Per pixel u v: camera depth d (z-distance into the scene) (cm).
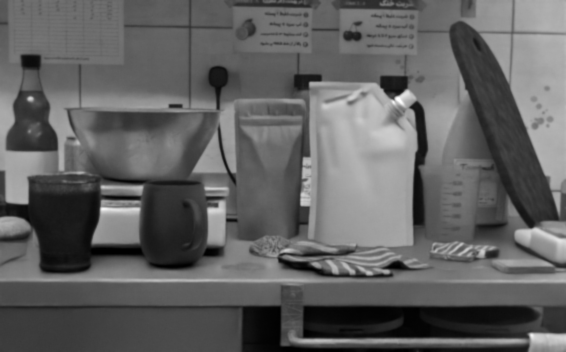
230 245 144.9
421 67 179.5
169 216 123.3
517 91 181.1
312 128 149.3
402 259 132.2
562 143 182.8
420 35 178.9
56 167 161.2
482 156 168.3
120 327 121.0
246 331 183.0
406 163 145.2
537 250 137.8
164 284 118.9
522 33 180.2
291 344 116.6
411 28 178.4
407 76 169.1
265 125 148.9
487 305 121.8
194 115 143.2
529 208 149.1
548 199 160.8
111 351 121.3
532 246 140.0
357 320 156.9
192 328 121.6
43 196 119.5
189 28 176.3
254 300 119.8
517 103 181.4
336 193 146.2
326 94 147.7
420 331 185.1
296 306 119.8
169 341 121.6
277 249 136.0
